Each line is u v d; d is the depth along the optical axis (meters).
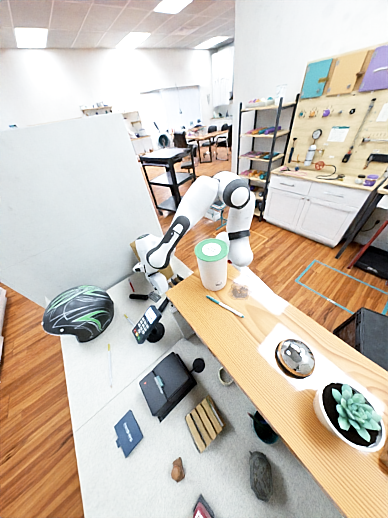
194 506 0.457
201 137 5.004
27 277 0.783
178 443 0.546
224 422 0.549
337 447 0.298
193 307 0.537
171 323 0.851
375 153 1.499
